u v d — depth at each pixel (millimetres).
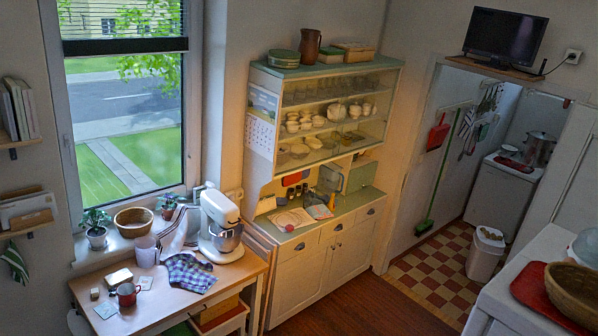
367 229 3413
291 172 2635
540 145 4241
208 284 2278
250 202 2764
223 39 2273
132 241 2366
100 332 1919
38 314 2144
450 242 4417
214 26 2308
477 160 4470
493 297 1114
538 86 2469
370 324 3254
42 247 2014
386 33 3160
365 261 3652
